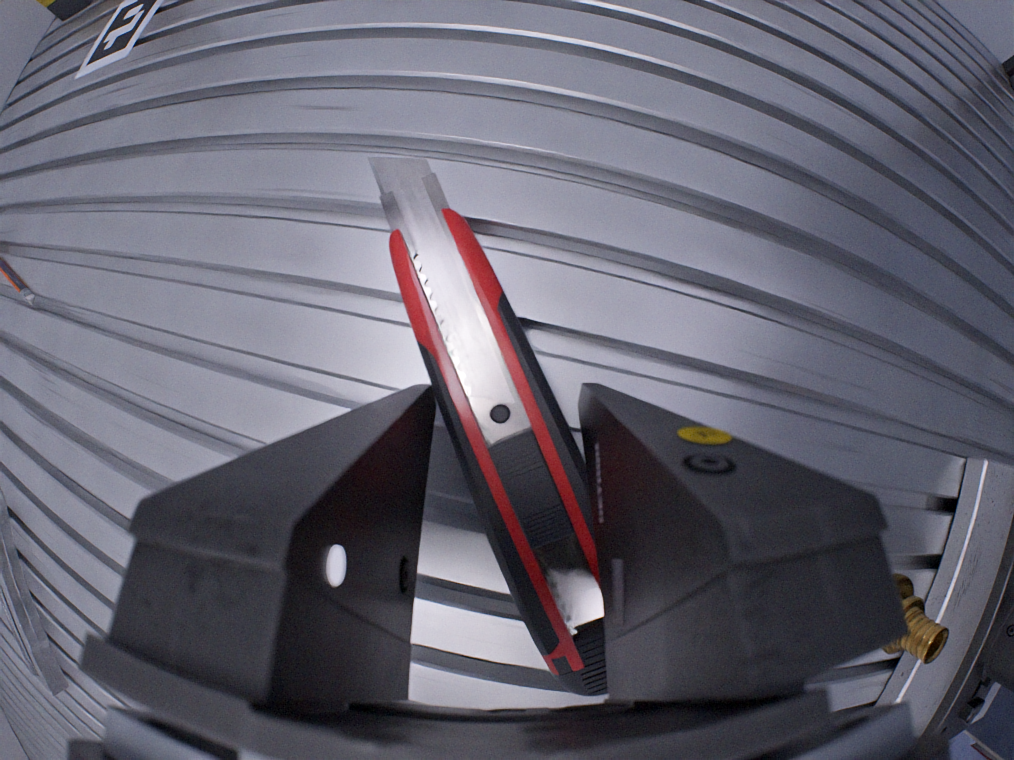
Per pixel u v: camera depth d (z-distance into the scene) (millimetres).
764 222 140
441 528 137
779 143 136
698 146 137
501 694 136
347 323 140
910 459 132
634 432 73
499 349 119
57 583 144
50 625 144
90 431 143
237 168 142
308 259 140
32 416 145
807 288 135
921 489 131
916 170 133
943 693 111
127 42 149
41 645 136
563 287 138
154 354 142
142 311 143
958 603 113
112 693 145
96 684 143
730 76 137
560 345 149
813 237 136
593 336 138
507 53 140
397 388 139
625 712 58
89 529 143
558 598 119
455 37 148
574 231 138
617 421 84
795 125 144
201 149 156
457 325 121
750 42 137
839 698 130
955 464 130
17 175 165
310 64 143
